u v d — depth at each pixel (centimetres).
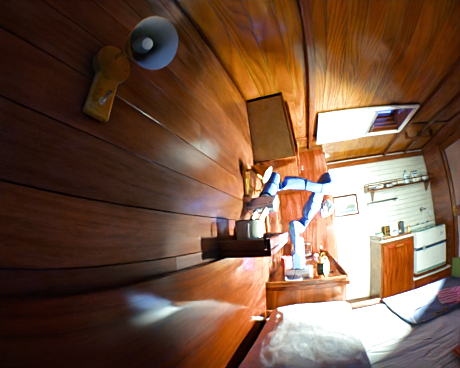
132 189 29.5
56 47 15.1
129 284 23.7
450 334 16.9
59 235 16.8
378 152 226.5
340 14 50.3
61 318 12.5
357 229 230.4
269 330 58.0
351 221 236.4
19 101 11.9
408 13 32.0
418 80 75.8
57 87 16.8
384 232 197.9
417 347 24.3
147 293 25.6
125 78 26.8
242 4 53.0
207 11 55.7
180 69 48.3
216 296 45.5
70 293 15.5
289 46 76.1
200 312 37.5
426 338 24.8
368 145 208.4
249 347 62.3
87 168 21.9
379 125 164.8
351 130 163.1
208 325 39.2
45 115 15.7
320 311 61.1
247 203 90.6
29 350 7.1
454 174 120.4
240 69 94.7
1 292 7.9
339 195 250.0
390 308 59.6
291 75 99.5
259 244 49.9
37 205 14.6
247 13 57.5
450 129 112.6
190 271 37.4
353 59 77.7
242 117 108.4
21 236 12.1
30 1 7.4
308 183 97.0
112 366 15.3
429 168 180.3
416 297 54.2
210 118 63.8
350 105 128.5
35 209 14.3
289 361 37.2
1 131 10.2
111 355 16.1
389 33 50.1
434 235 143.2
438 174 157.7
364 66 81.1
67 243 17.6
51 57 14.8
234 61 88.1
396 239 167.1
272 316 72.4
